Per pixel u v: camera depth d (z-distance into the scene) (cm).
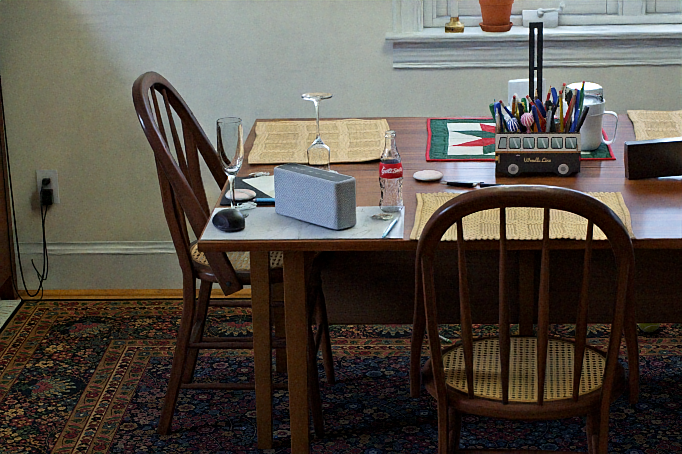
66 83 496.5
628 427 401.6
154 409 420.3
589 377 333.3
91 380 441.3
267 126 415.5
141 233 509.8
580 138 356.8
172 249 509.6
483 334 469.4
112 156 502.7
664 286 433.6
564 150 357.9
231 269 384.2
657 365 441.8
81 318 491.6
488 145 389.7
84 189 506.5
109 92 496.6
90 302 506.3
